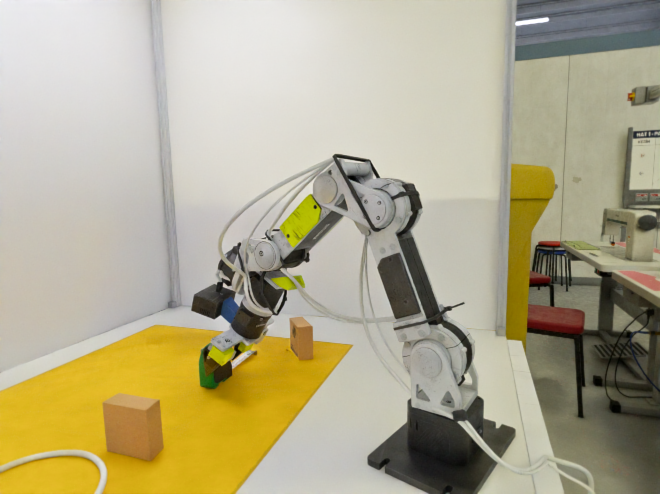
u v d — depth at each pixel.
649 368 2.504
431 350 0.508
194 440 0.589
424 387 0.521
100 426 0.631
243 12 1.128
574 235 5.220
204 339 1.000
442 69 0.982
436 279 1.049
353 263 1.116
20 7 0.860
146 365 0.854
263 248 0.643
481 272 1.012
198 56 1.189
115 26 1.084
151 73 1.206
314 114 1.099
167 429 0.618
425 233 1.044
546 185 1.744
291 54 1.098
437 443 0.519
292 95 1.112
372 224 0.533
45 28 0.910
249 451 0.561
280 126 1.134
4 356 0.846
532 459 0.537
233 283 0.704
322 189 0.570
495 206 0.982
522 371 0.795
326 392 0.723
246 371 0.814
